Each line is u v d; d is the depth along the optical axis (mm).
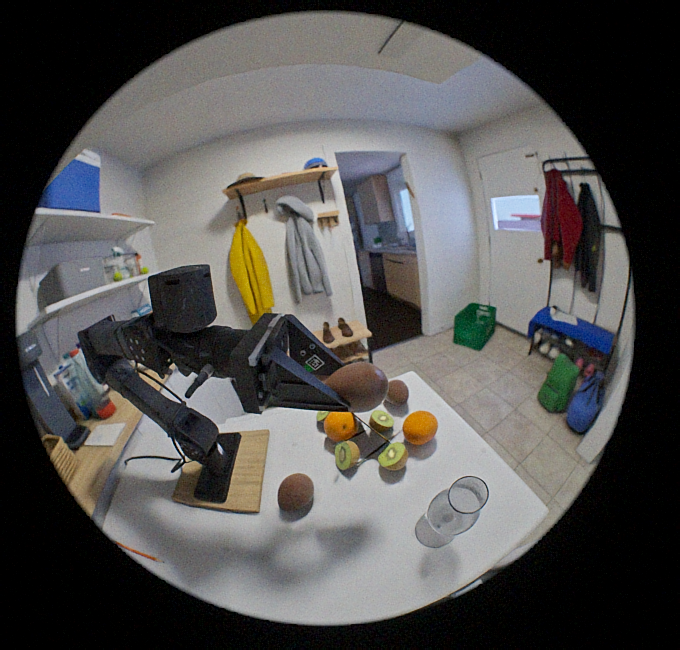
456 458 283
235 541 195
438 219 1871
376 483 288
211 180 1348
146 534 154
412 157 1590
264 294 1613
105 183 695
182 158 1200
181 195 1322
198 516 232
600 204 455
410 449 337
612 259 503
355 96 1012
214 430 316
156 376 702
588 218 578
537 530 261
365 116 1339
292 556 175
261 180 1234
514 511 138
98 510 147
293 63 104
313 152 1448
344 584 124
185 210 1377
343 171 3056
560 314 1093
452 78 624
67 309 445
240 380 172
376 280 4159
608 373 610
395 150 1542
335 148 1454
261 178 1229
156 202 1272
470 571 86
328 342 1660
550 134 571
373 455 347
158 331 195
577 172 526
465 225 1957
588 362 853
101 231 654
